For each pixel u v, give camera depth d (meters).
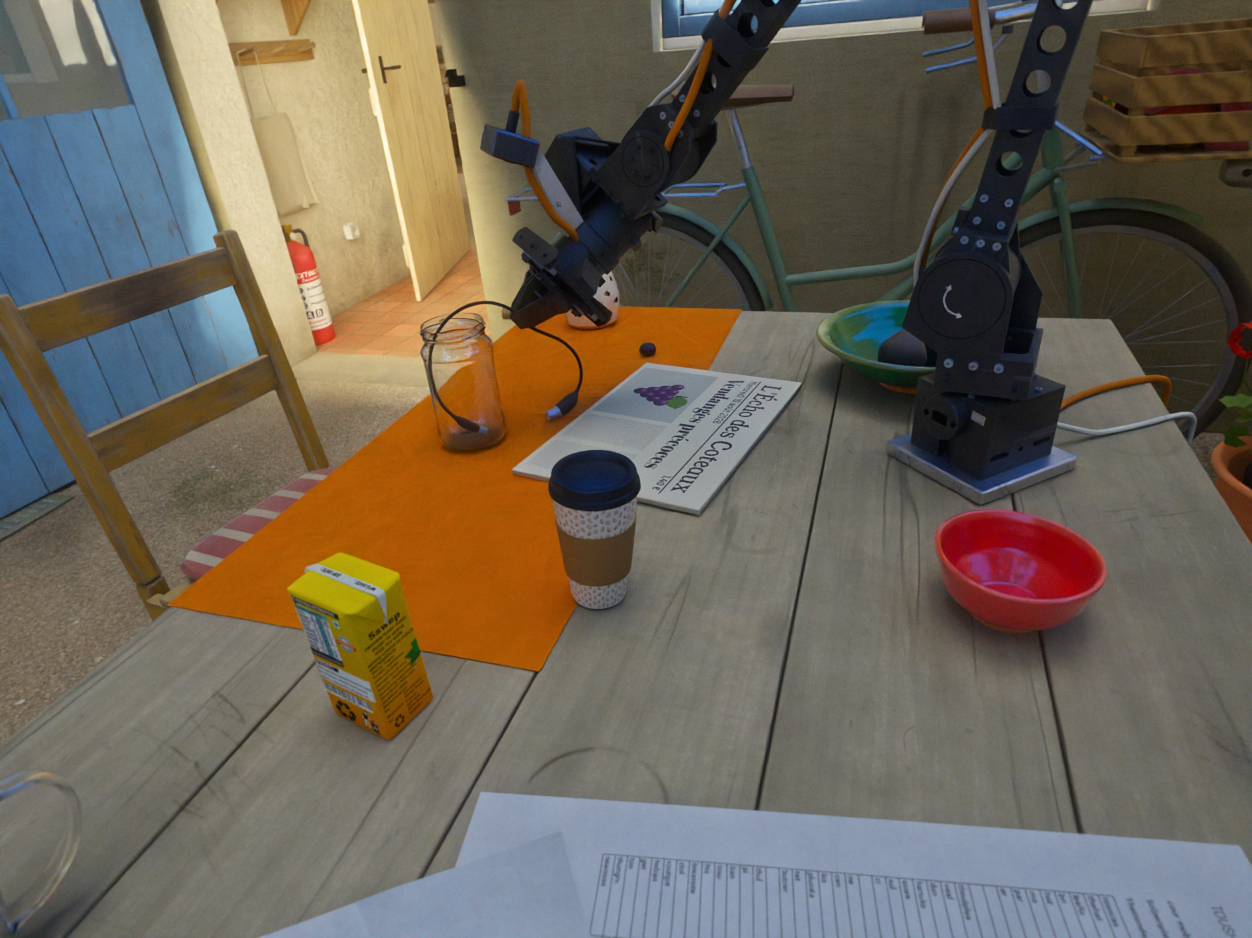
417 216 3.891
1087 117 1.753
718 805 0.425
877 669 0.503
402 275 4.328
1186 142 1.443
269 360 1.320
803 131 2.135
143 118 2.522
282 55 3.341
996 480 0.662
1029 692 0.477
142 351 2.613
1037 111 0.556
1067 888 0.371
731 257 1.990
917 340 0.842
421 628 0.571
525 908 0.378
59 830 0.445
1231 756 0.428
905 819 0.409
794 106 2.111
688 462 0.743
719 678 0.507
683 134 0.679
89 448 1.073
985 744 0.446
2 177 2.175
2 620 1.872
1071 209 1.704
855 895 0.375
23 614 1.886
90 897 0.407
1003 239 0.596
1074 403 0.805
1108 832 0.395
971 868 0.383
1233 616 0.520
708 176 2.270
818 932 0.362
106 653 1.735
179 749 0.490
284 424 2.746
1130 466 0.691
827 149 2.139
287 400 1.356
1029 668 0.494
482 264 2.637
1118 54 1.546
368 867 0.409
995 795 0.417
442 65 8.621
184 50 2.630
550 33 2.209
